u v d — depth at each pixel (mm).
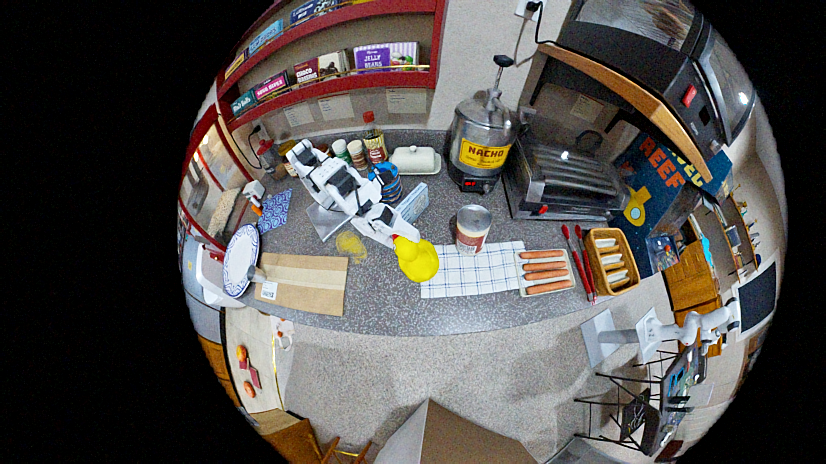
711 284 966
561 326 1243
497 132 368
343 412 554
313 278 311
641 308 1467
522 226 532
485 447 497
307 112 341
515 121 391
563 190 615
